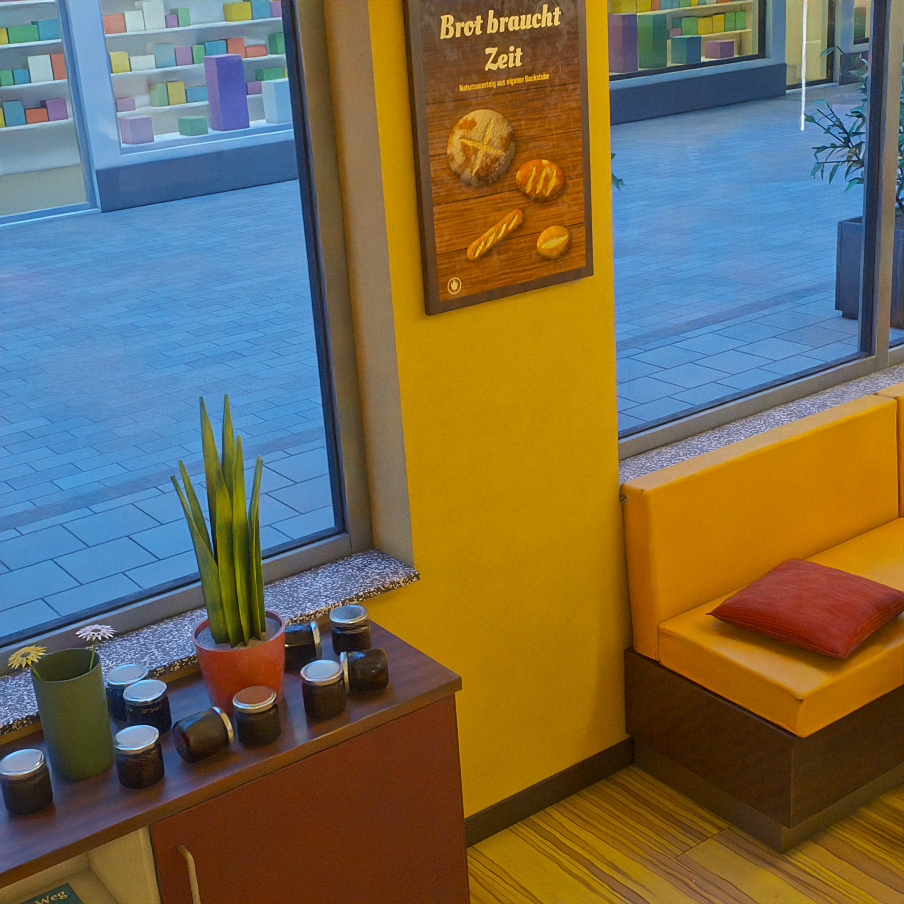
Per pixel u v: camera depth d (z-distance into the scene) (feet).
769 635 10.558
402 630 10.011
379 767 8.550
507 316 9.861
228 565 8.193
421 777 8.781
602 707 11.508
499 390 9.989
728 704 10.569
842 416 12.034
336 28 8.936
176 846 7.795
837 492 12.103
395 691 8.639
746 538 11.504
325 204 9.363
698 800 11.278
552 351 10.197
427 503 9.854
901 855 10.515
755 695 10.305
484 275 9.558
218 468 7.840
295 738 8.202
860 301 13.368
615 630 11.366
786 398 12.754
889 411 12.338
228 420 8.257
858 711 10.505
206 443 8.275
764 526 11.608
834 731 10.380
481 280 9.553
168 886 7.831
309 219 9.414
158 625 9.339
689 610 11.238
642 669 11.326
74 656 8.052
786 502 11.723
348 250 9.532
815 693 9.971
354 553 10.245
